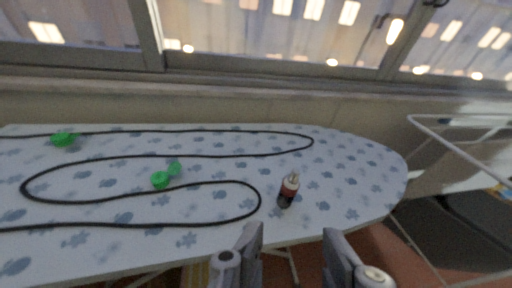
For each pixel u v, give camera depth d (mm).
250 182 360
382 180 417
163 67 460
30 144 360
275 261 1006
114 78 440
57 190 294
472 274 1096
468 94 755
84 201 280
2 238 234
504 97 821
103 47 412
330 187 378
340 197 361
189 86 473
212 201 316
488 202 947
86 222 257
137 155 369
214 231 276
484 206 921
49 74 408
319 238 303
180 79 474
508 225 845
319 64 583
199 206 305
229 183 351
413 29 569
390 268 1059
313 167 420
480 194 988
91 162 346
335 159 454
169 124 475
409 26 559
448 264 1005
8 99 399
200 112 520
